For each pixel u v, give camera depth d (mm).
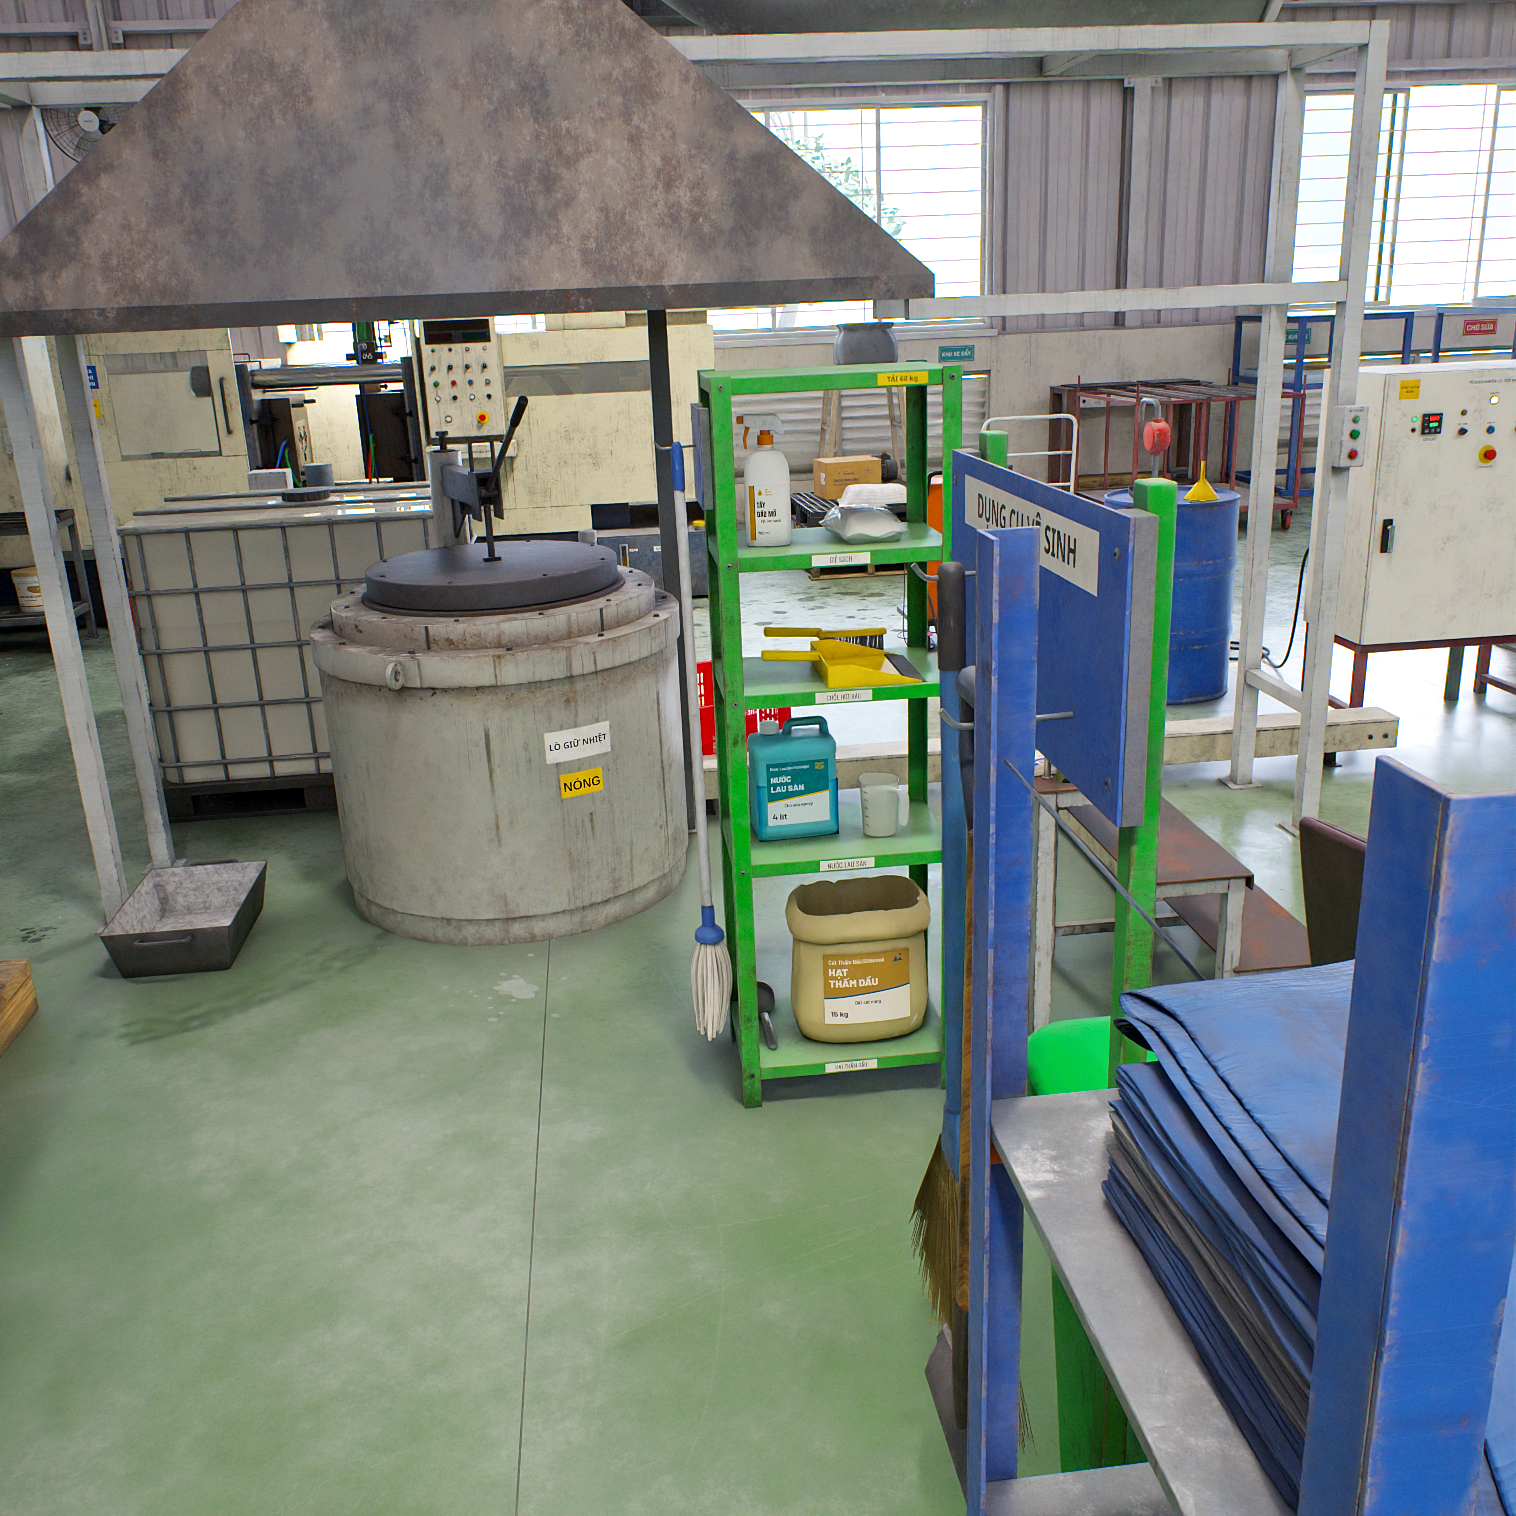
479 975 3908
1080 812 3587
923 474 3138
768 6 3987
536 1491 2191
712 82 3597
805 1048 3258
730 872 3390
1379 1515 467
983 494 1386
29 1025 3733
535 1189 2944
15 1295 2688
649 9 10401
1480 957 404
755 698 2915
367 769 4028
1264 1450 672
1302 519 10756
